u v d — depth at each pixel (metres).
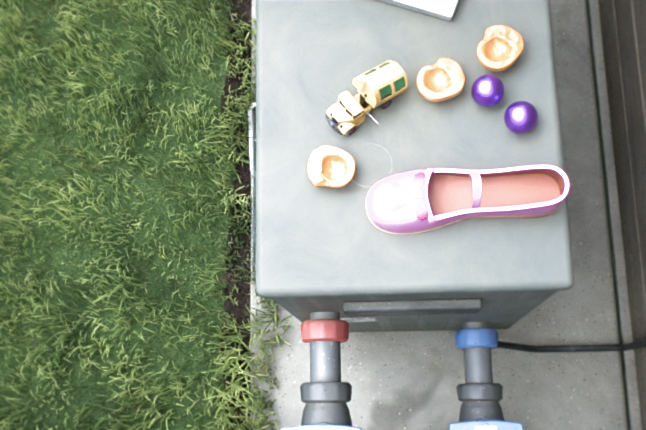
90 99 1.988
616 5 1.704
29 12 2.064
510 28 1.094
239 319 1.813
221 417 1.753
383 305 1.178
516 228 1.060
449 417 1.707
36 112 1.998
